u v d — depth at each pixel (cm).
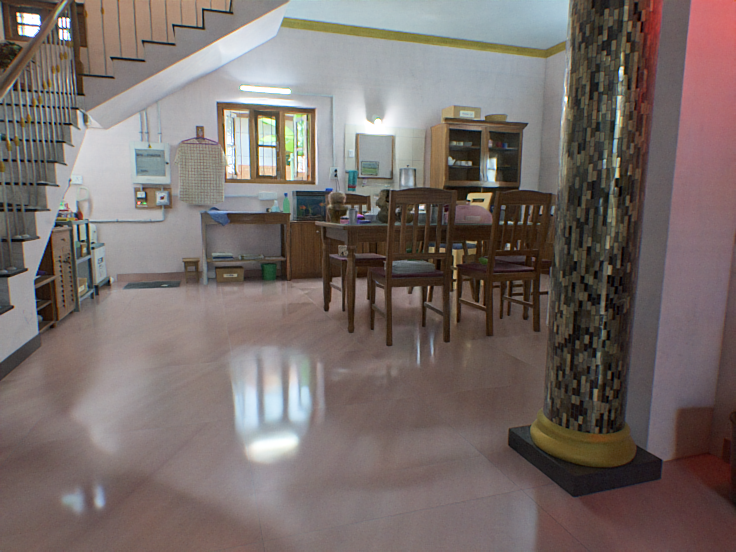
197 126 571.5
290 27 588.1
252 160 605.7
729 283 169.1
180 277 589.7
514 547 127.8
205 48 472.3
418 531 133.7
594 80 143.5
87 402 219.5
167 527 134.7
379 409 214.2
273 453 175.4
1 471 162.3
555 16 571.6
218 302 448.7
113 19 531.8
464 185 644.3
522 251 338.9
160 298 465.9
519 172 664.5
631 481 156.4
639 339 169.5
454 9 553.5
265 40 577.8
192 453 175.0
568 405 158.9
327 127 619.3
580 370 155.3
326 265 406.3
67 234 385.0
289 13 568.5
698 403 173.0
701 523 138.1
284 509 143.1
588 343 153.1
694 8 147.9
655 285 162.6
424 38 637.5
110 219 558.7
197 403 219.3
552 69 689.0
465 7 547.8
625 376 156.2
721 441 173.9
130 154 555.5
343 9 555.8
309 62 601.1
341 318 388.1
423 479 159.4
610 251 147.7
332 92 614.9
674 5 152.2
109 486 154.1
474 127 634.5
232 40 499.4
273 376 254.7
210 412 209.8
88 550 125.5
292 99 601.3
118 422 199.5
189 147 565.7
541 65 699.9
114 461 169.1
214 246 597.8
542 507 144.9
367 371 263.6
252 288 526.3
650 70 141.8
